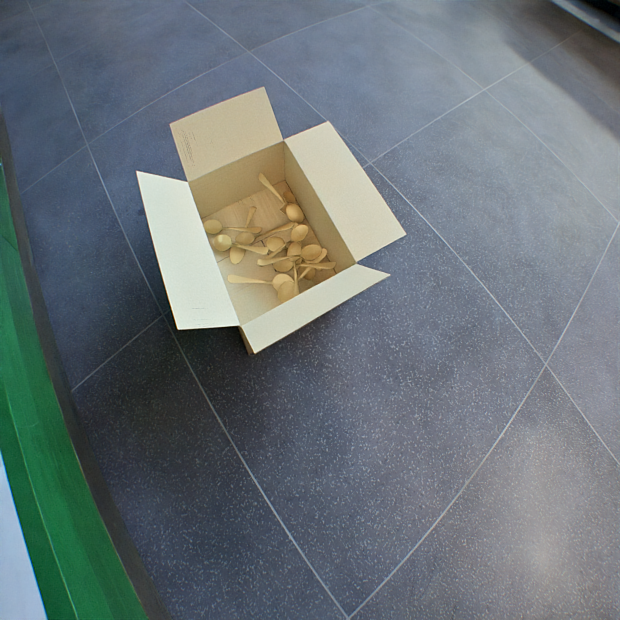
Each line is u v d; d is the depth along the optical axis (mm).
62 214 791
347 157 721
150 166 855
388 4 1290
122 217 787
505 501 562
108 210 796
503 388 650
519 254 784
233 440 600
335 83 1014
